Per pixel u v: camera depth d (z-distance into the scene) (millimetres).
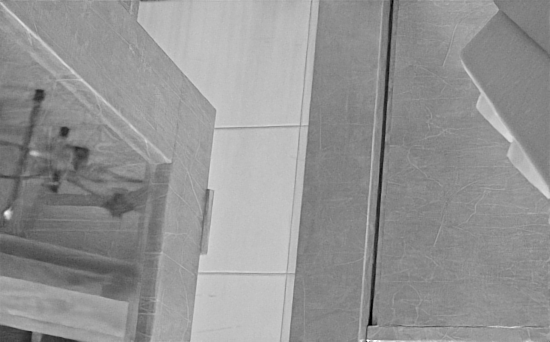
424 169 2331
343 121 2355
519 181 2268
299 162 2521
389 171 2351
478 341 2192
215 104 2622
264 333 2424
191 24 2705
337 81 2386
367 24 2407
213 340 2450
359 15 2419
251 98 2601
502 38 59
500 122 57
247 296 2459
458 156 2320
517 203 2256
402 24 2444
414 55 2414
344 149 2335
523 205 2251
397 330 2243
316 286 2263
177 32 2709
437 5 2435
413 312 2247
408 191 2327
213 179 2566
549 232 2220
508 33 58
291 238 2472
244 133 2579
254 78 2615
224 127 2598
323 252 2281
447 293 2240
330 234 2288
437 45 2407
